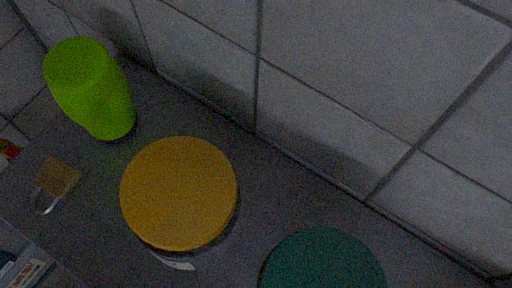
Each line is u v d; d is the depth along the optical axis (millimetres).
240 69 425
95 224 490
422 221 456
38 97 891
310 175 516
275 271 329
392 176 418
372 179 446
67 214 494
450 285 470
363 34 284
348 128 393
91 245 481
